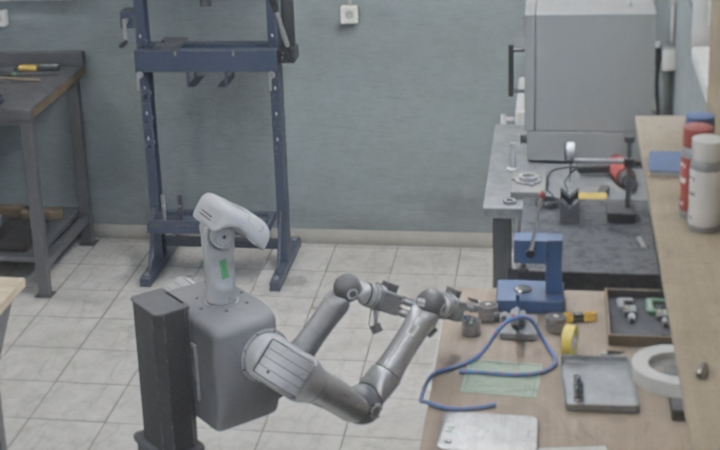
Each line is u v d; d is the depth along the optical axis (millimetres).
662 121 3699
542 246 3814
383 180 6693
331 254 6717
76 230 6805
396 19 6438
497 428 3224
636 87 5165
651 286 4060
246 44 6338
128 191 6997
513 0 6298
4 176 7119
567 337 3542
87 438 5159
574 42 5162
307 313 6091
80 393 5502
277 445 5031
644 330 3689
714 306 2603
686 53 4715
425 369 5526
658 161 3346
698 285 2697
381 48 6495
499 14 6330
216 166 6854
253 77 6672
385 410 5229
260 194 6851
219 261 3199
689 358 2412
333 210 6795
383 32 6470
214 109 6764
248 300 3241
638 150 5236
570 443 3177
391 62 6506
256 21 6583
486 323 3800
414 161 6631
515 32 6340
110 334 6004
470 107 6492
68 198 7080
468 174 6594
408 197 6693
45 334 6043
